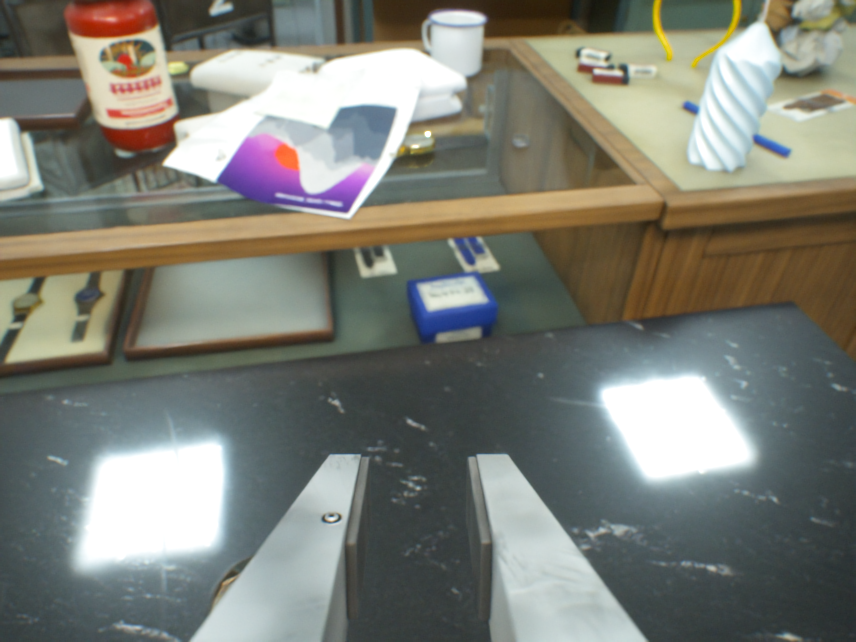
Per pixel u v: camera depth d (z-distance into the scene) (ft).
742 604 1.492
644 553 1.590
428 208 2.214
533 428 1.898
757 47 2.208
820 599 1.504
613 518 1.665
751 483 1.757
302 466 1.779
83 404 1.945
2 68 3.243
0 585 1.501
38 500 1.681
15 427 1.871
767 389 2.037
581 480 1.756
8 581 1.509
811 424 1.926
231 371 2.065
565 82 3.211
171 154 2.263
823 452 1.844
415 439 1.859
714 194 2.327
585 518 1.664
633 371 2.092
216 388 2.005
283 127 2.434
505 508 0.383
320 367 2.085
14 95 2.909
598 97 3.045
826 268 2.759
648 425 1.913
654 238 2.447
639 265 2.521
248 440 1.847
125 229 2.080
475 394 2.002
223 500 1.690
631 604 1.489
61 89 2.975
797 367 2.118
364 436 1.865
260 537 1.608
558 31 7.998
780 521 1.666
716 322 2.294
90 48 2.226
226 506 1.676
